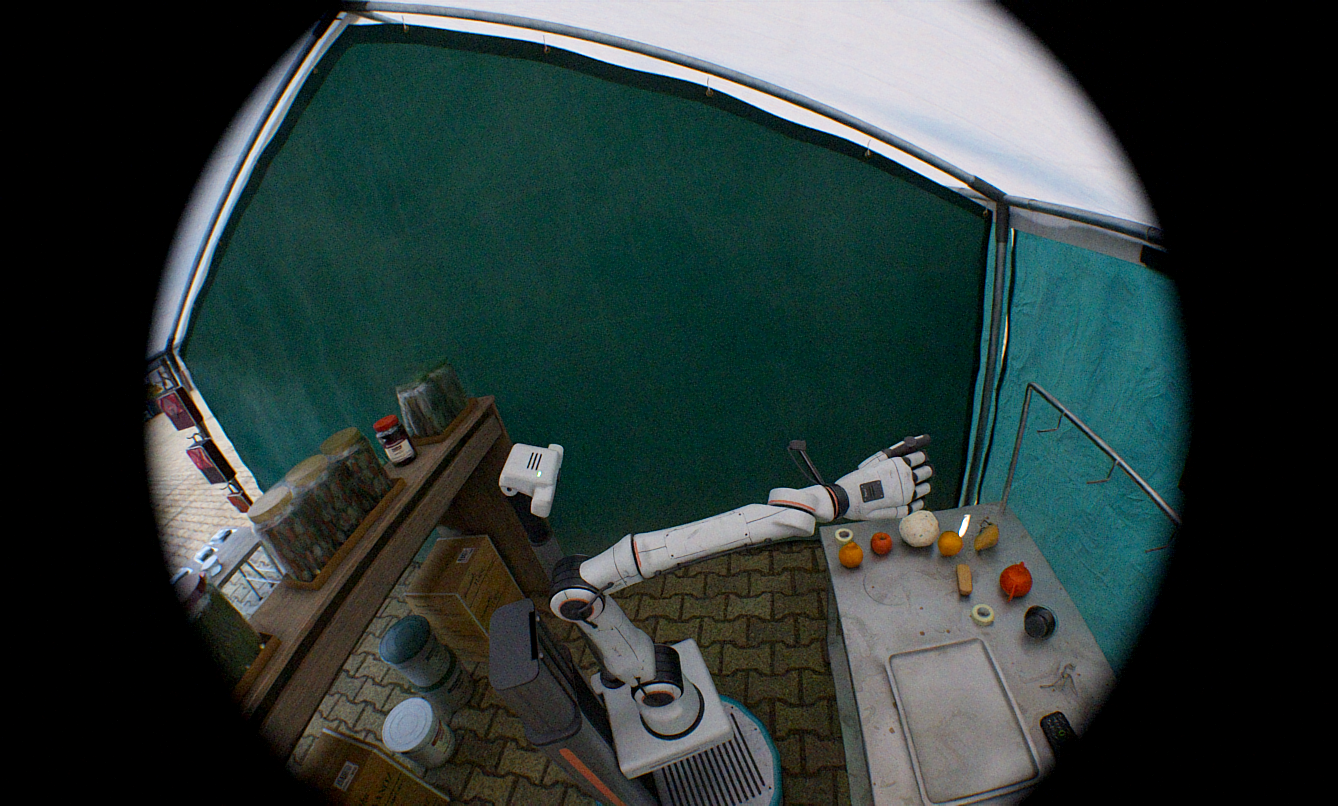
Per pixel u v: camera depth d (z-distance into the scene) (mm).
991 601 1000
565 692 813
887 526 1322
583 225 1624
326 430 2284
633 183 1535
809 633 1872
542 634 827
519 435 2148
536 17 1175
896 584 1135
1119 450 1027
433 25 1580
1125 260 867
